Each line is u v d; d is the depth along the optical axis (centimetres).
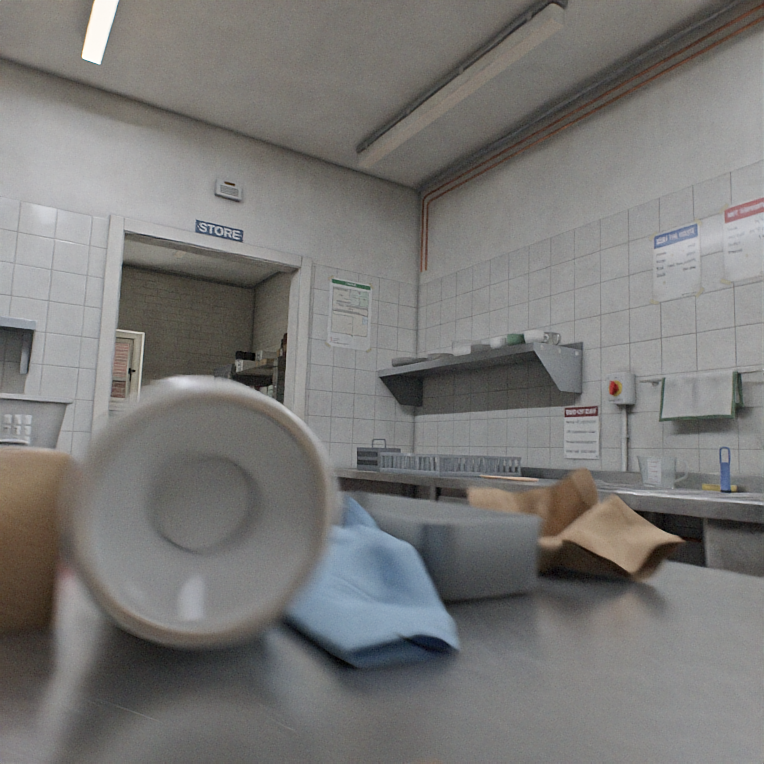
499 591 39.4
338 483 362.7
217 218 335.0
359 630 27.6
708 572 51.7
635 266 266.2
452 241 378.5
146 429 26.3
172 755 18.0
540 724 20.9
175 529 29.9
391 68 282.8
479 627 32.6
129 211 310.4
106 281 300.8
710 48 240.2
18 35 268.4
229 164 341.1
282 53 274.7
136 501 27.1
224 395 26.4
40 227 288.3
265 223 350.1
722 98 239.6
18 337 280.1
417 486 386.6
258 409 26.8
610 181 281.4
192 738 19.1
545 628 32.9
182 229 324.2
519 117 319.9
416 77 289.0
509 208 337.4
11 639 28.1
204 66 285.9
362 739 19.4
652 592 42.9
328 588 34.7
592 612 36.7
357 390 374.5
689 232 246.2
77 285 294.9
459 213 375.0
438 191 395.8
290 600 26.6
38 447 239.8
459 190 377.0
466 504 248.4
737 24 237.1
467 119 323.4
